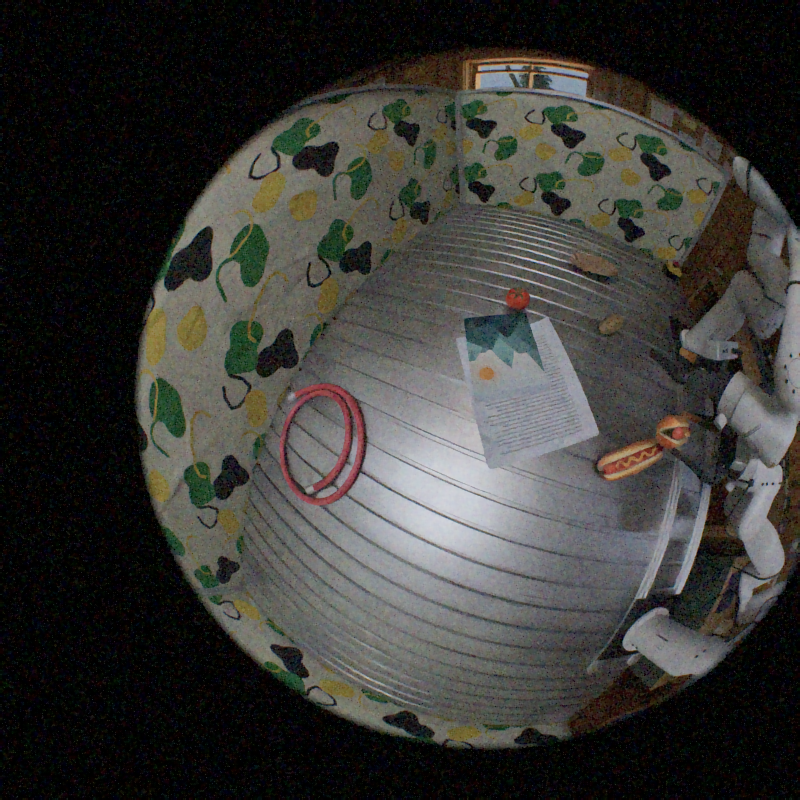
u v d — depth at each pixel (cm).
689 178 22.9
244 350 25.1
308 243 29.8
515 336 45.5
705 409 39.3
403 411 39.1
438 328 46.4
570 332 46.5
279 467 33.3
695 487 32.2
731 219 39.2
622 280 56.3
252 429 31.1
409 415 38.8
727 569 29.0
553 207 68.6
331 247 36.8
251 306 23.3
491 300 50.1
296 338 39.3
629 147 27.0
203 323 12.2
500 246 60.3
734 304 23.9
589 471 35.1
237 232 10.7
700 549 71.5
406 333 46.0
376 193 38.0
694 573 47.4
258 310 25.5
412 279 53.6
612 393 40.9
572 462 35.8
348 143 17.3
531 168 53.8
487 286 51.9
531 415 39.0
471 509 32.8
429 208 62.4
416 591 26.5
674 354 45.2
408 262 57.2
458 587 27.3
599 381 43.2
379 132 20.6
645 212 50.3
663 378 42.6
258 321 26.6
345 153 19.5
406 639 21.3
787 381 5.5
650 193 41.2
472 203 78.4
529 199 68.8
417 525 31.5
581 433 37.6
